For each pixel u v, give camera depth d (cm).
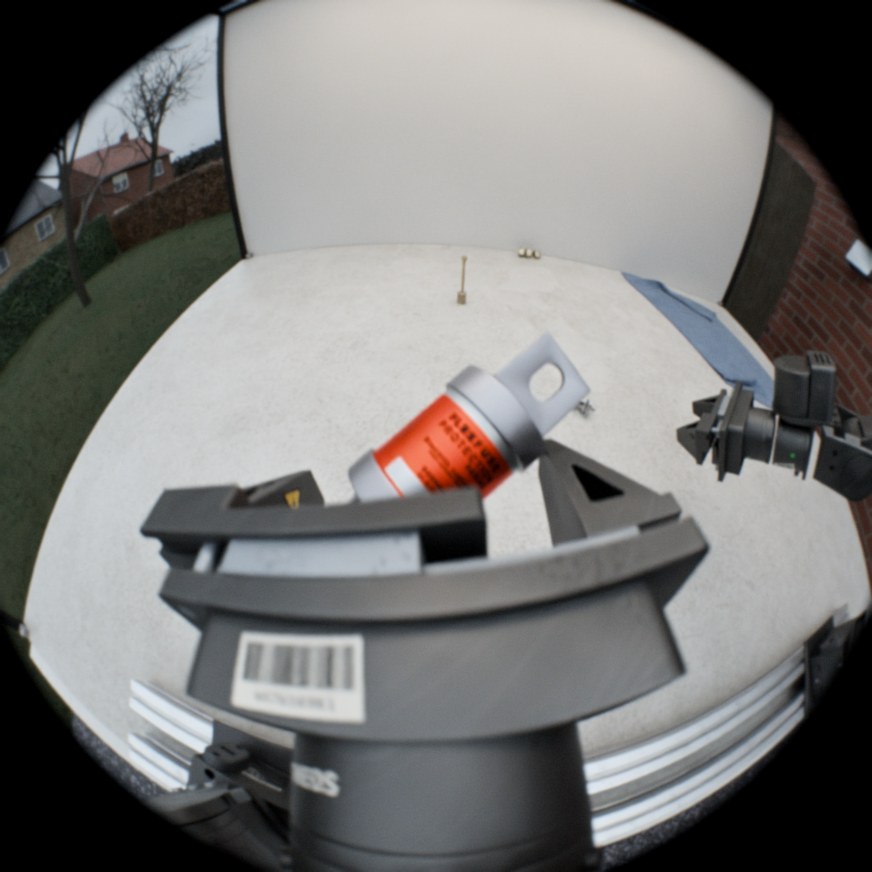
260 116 53.9
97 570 25.4
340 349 55.3
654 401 49.6
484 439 9.3
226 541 5.7
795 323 98.3
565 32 30.2
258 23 23.3
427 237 91.5
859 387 51.7
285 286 74.0
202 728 14.9
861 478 8.6
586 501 8.3
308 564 5.2
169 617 24.7
